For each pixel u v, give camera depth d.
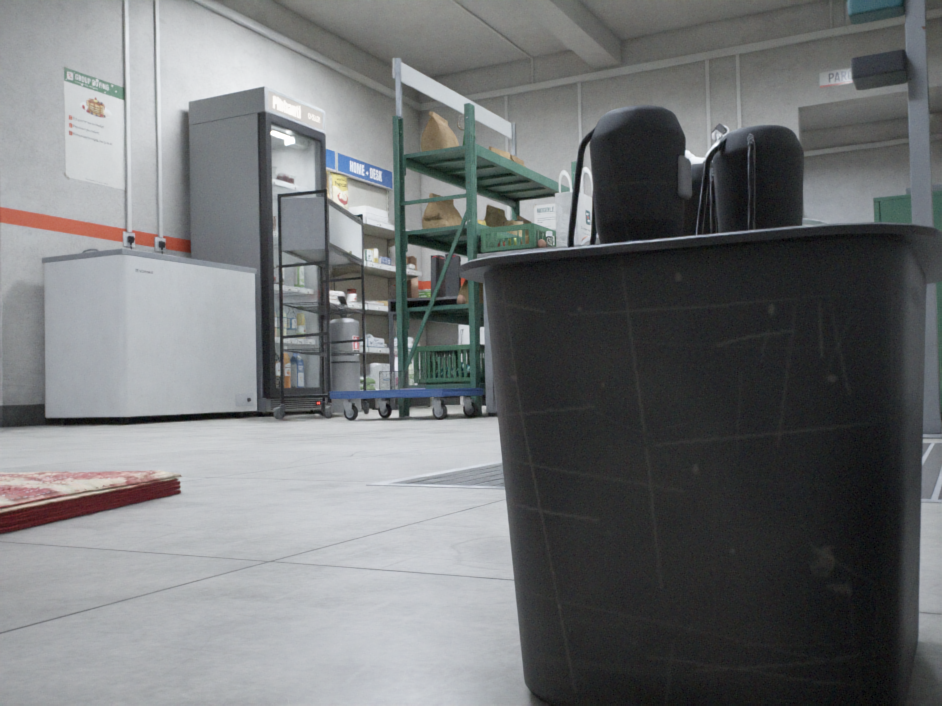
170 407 4.960
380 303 7.311
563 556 0.398
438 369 4.970
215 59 6.293
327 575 0.717
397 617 0.579
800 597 0.356
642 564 0.383
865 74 2.325
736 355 0.363
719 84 7.409
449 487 1.332
